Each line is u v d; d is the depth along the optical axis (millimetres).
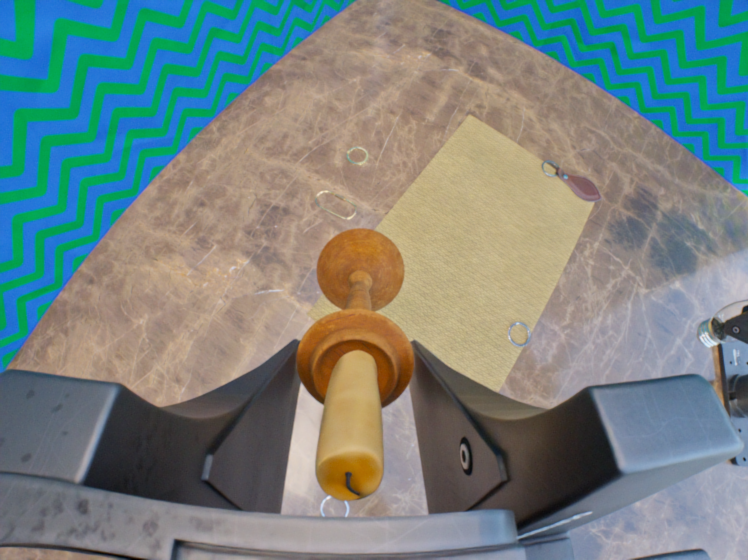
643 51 526
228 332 433
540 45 640
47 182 335
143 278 445
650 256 516
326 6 594
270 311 446
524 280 480
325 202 500
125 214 472
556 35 603
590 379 446
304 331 441
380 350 124
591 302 482
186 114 478
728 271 524
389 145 539
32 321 400
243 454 76
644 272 505
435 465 104
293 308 449
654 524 384
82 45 286
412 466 399
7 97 253
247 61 520
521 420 54
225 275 456
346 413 92
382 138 542
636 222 534
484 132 558
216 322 436
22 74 254
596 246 512
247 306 445
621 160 575
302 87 566
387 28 633
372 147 535
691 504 394
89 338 413
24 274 359
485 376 435
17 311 370
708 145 572
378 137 542
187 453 52
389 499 385
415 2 671
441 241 489
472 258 484
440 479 99
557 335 463
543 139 570
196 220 477
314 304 449
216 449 61
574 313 475
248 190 497
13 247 330
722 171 589
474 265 481
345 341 123
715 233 548
